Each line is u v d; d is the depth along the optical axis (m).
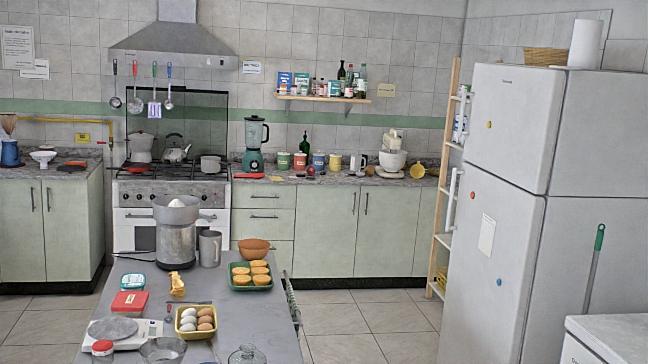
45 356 3.250
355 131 4.658
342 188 4.142
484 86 2.707
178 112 4.359
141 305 1.965
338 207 4.173
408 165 4.797
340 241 4.243
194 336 1.870
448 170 4.735
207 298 2.181
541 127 2.236
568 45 3.256
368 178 4.252
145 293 2.057
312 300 4.186
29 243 3.826
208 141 4.456
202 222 3.947
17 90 4.111
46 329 3.538
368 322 3.911
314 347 3.543
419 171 4.418
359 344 3.616
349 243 4.261
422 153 4.815
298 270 4.238
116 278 2.301
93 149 4.292
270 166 4.428
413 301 4.285
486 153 2.675
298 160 4.329
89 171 3.894
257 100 4.448
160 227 2.375
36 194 3.755
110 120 4.282
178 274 2.380
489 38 4.182
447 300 3.077
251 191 4.021
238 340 1.894
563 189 2.291
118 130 4.310
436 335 3.797
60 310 3.786
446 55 4.641
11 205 3.743
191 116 4.385
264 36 4.338
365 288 4.447
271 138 4.543
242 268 2.387
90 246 3.942
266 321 2.035
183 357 1.702
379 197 4.213
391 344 3.642
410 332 3.813
